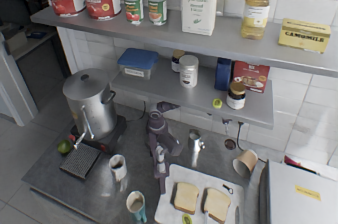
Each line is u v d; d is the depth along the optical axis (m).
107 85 1.175
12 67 2.259
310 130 1.101
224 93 0.977
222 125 1.312
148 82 1.058
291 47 0.751
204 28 0.829
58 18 1.023
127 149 1.293
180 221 0.982
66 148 1.263
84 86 1.134
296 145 1.179
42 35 2.740
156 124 1.217
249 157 1.138
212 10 0.789
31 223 1.736
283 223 0.820
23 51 2.486
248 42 0.791
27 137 2.383
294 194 0.897
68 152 1.291
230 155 1.237
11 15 4.300
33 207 1.826
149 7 0.908
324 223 0.817
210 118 1.322
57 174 1.187
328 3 0.807
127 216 1.015
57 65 3.448
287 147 1.209
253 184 1.106
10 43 2.446
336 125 1.036
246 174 1.136
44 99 2.847
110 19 0.992
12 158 2.190
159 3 0.883
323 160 1.160
